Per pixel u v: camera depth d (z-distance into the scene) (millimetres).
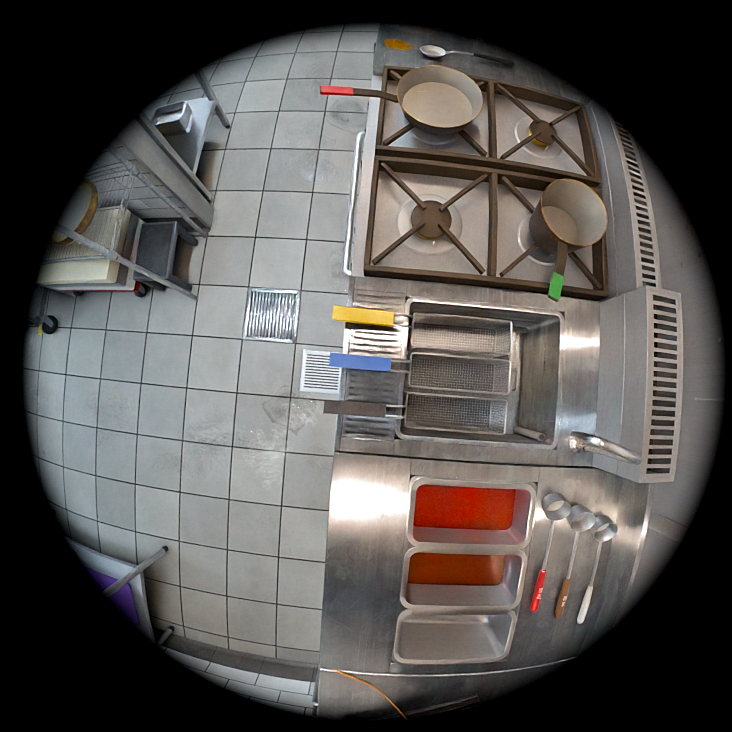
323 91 679
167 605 1589
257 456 1636
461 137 825
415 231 766
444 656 732
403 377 759
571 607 732
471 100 770
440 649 758
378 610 731
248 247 1690
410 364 820
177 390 1651
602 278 764
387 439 752
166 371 1655
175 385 1652
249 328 1669
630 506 701
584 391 760
